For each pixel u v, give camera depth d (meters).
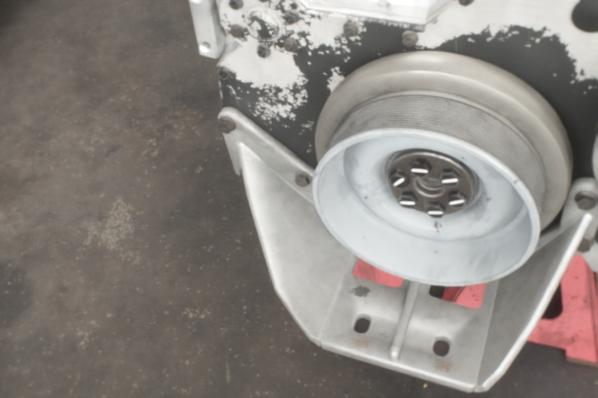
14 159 1.623
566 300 1.132
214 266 1.382
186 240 1.430
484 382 0.828
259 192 0.932
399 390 1.184
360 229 0.848
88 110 1.721
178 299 1.336
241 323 1.292
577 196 0.783
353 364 1.222
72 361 1.262
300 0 0.746
